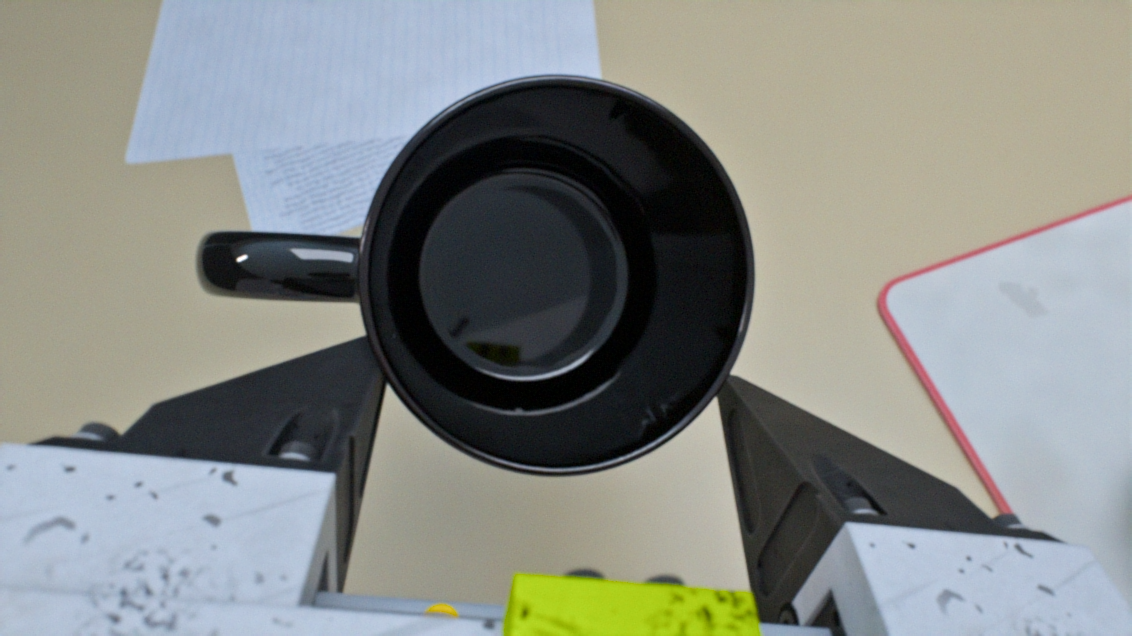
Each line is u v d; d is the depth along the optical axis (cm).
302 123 45.8
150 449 10.3
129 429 10.7
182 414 11.4
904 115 43.5
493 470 35.8
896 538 11.2
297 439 11.8
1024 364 36.1
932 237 39.8
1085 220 39.3
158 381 38.9
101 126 46.9
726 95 44.9
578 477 35.4
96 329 40.5
